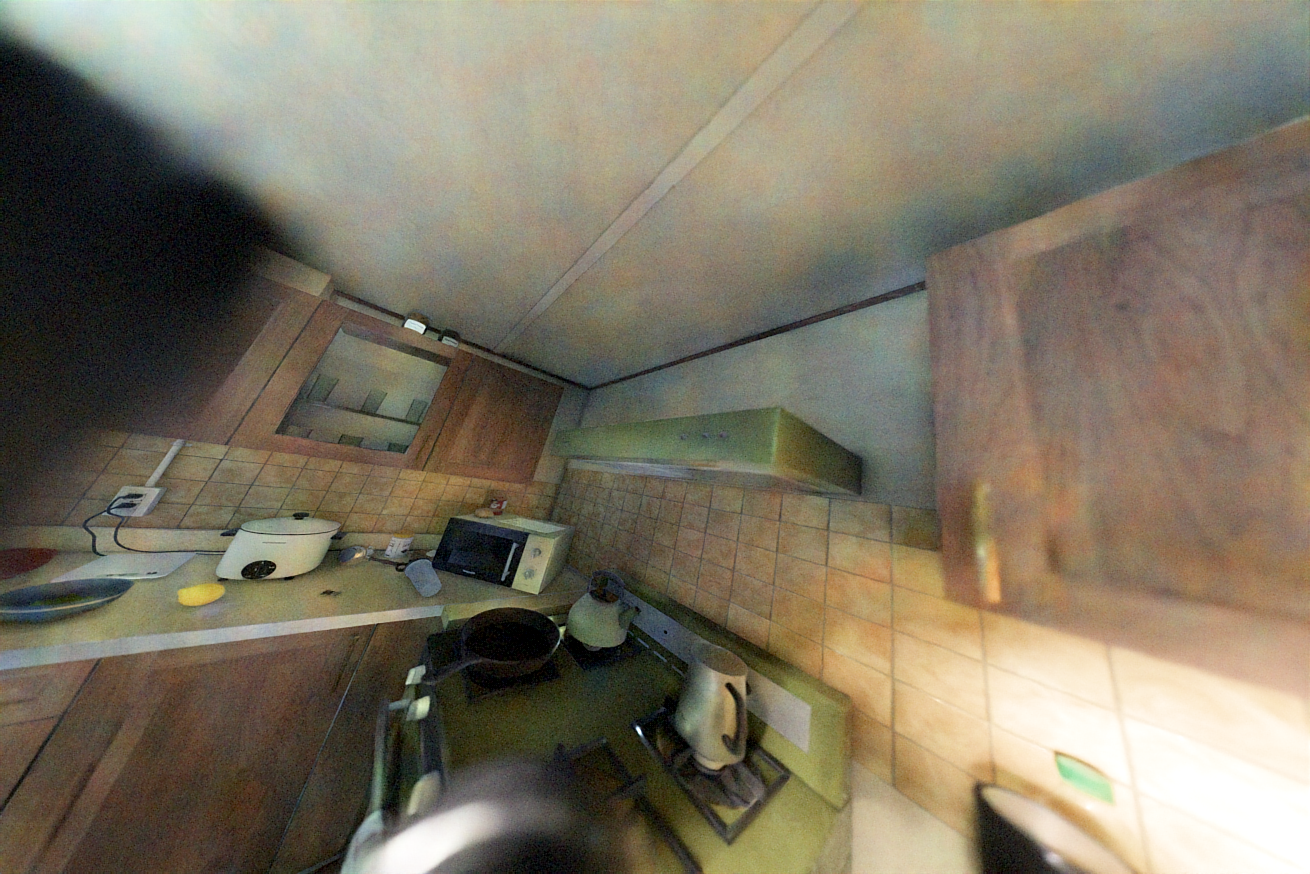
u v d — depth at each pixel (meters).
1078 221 0.369
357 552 1.061
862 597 0.611
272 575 0.858
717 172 0.560
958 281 0.439
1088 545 0.287
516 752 0.495
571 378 1.871
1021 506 0.322
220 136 0.650
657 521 1.117
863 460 0.697
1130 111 0.402
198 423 0.809
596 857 0.079
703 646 0.622
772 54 0.402
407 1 0.410
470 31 0.428
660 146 0.533
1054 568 0.297
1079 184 0.489
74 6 0.472
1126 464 0.286
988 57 0.377
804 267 0.743
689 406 1.217
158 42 0.501
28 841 0.517
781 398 0.916
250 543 0.845
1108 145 0.438
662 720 0.614
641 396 1.515
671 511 1.083
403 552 1.230
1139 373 0.299
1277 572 0.224
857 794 0.522
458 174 0.647
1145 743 0.368
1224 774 0.333
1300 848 0.298
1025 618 0.296
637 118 0.498
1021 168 0.481
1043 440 0.332
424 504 1.396
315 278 1.012
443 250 0.895
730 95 0.451
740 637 0.731
